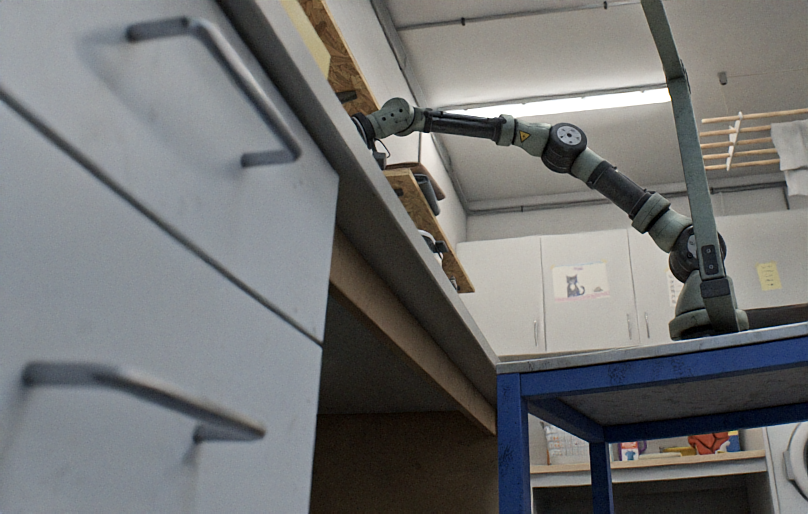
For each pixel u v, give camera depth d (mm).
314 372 510
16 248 248
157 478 311
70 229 279
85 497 262
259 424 337
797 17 3125
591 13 3088
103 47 313
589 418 1278
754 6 3061
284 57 480
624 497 3512
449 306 930
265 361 437
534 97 3621
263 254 453
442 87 3533
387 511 1458
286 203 498
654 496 3491
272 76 498
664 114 3777
